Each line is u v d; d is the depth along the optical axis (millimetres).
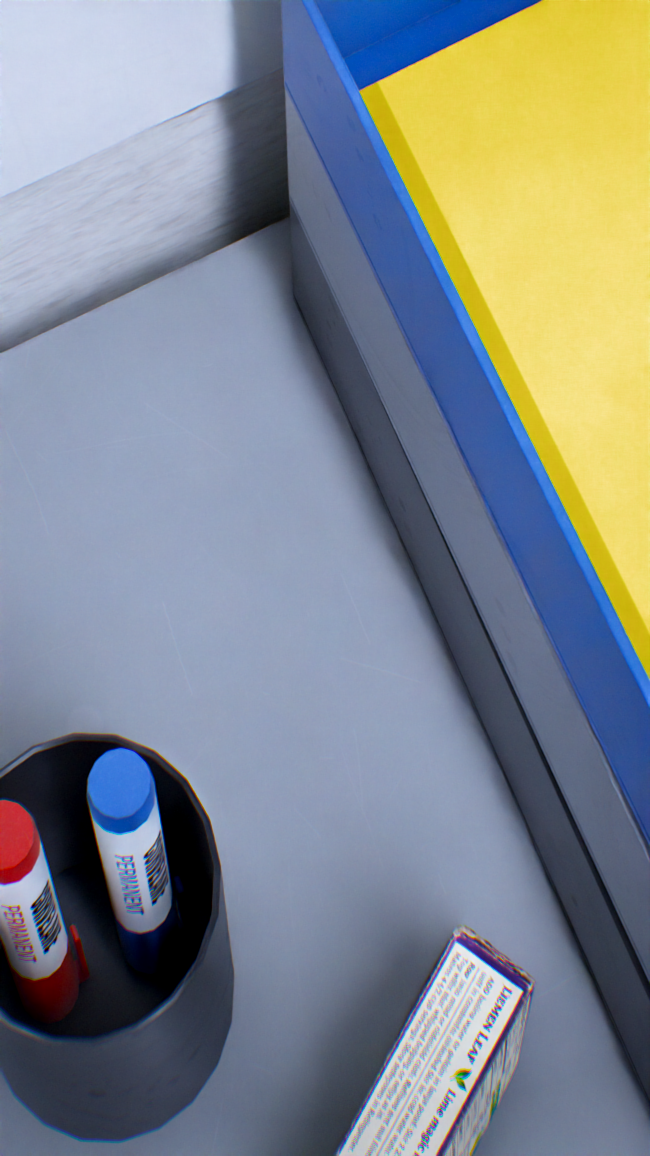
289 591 934
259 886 894
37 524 945
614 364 812
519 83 850
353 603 932
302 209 903
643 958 810
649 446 801
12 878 757
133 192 974
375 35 858
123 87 896
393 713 917
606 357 813
